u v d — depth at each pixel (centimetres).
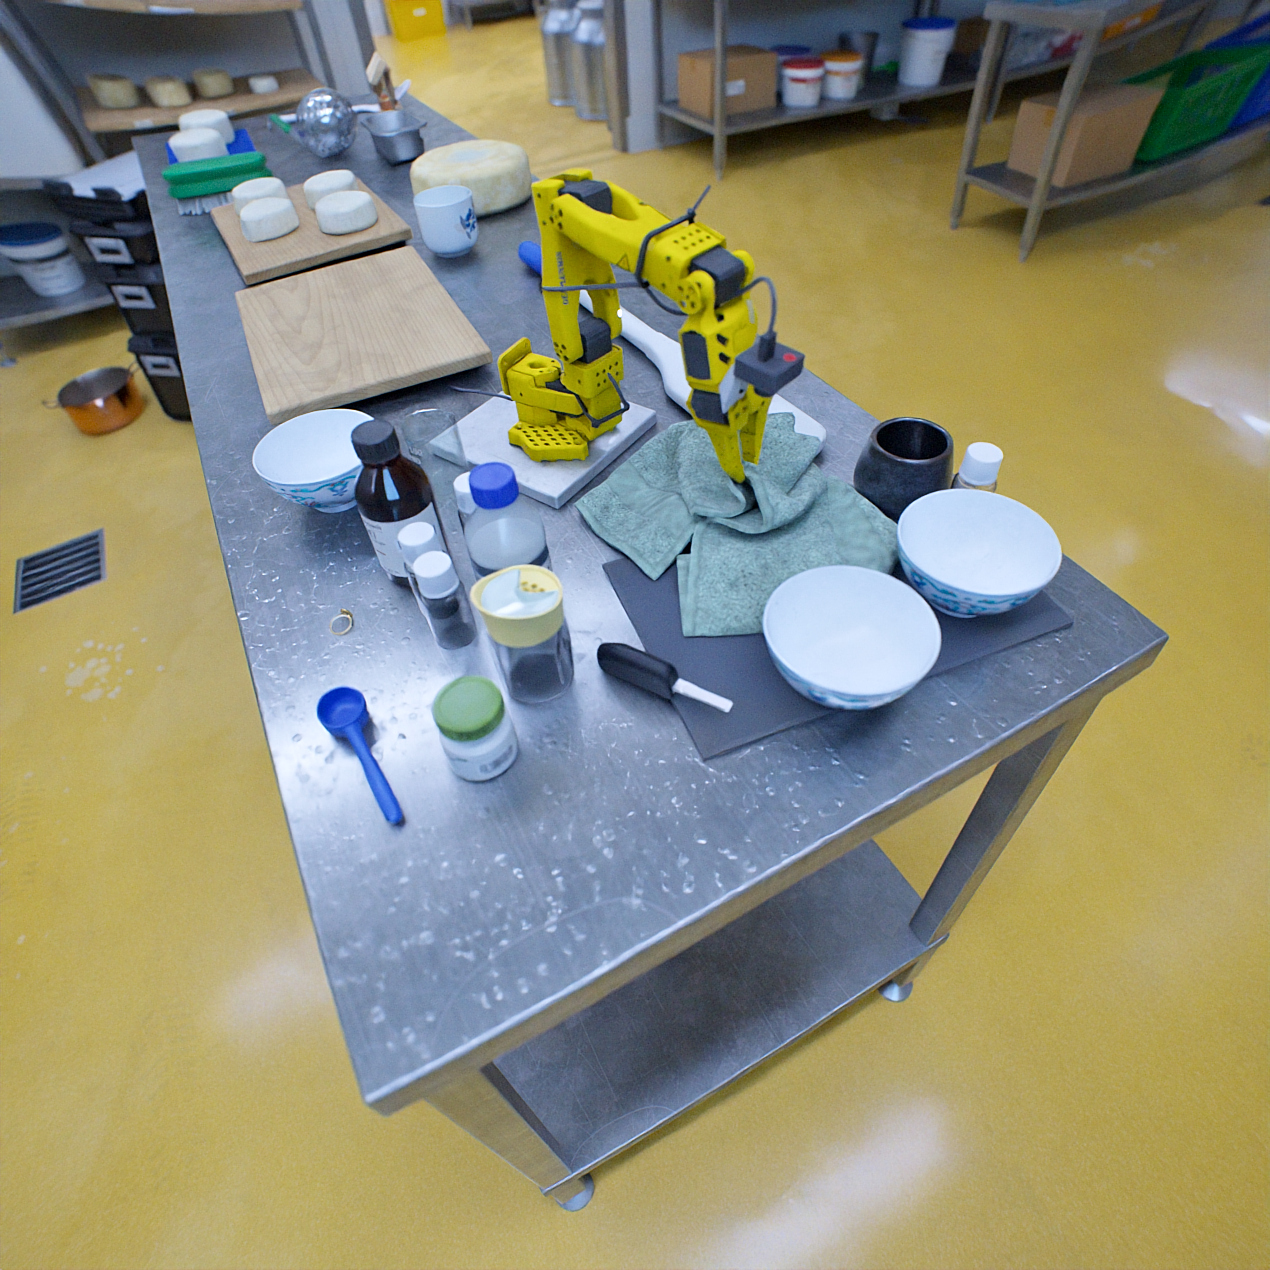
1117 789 146.9
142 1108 117.9
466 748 51.6
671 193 370.0
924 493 66.2
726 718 56.2
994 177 306.0
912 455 72.3
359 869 50.2
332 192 122.7
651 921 47.0
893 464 65.4
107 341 299.6
